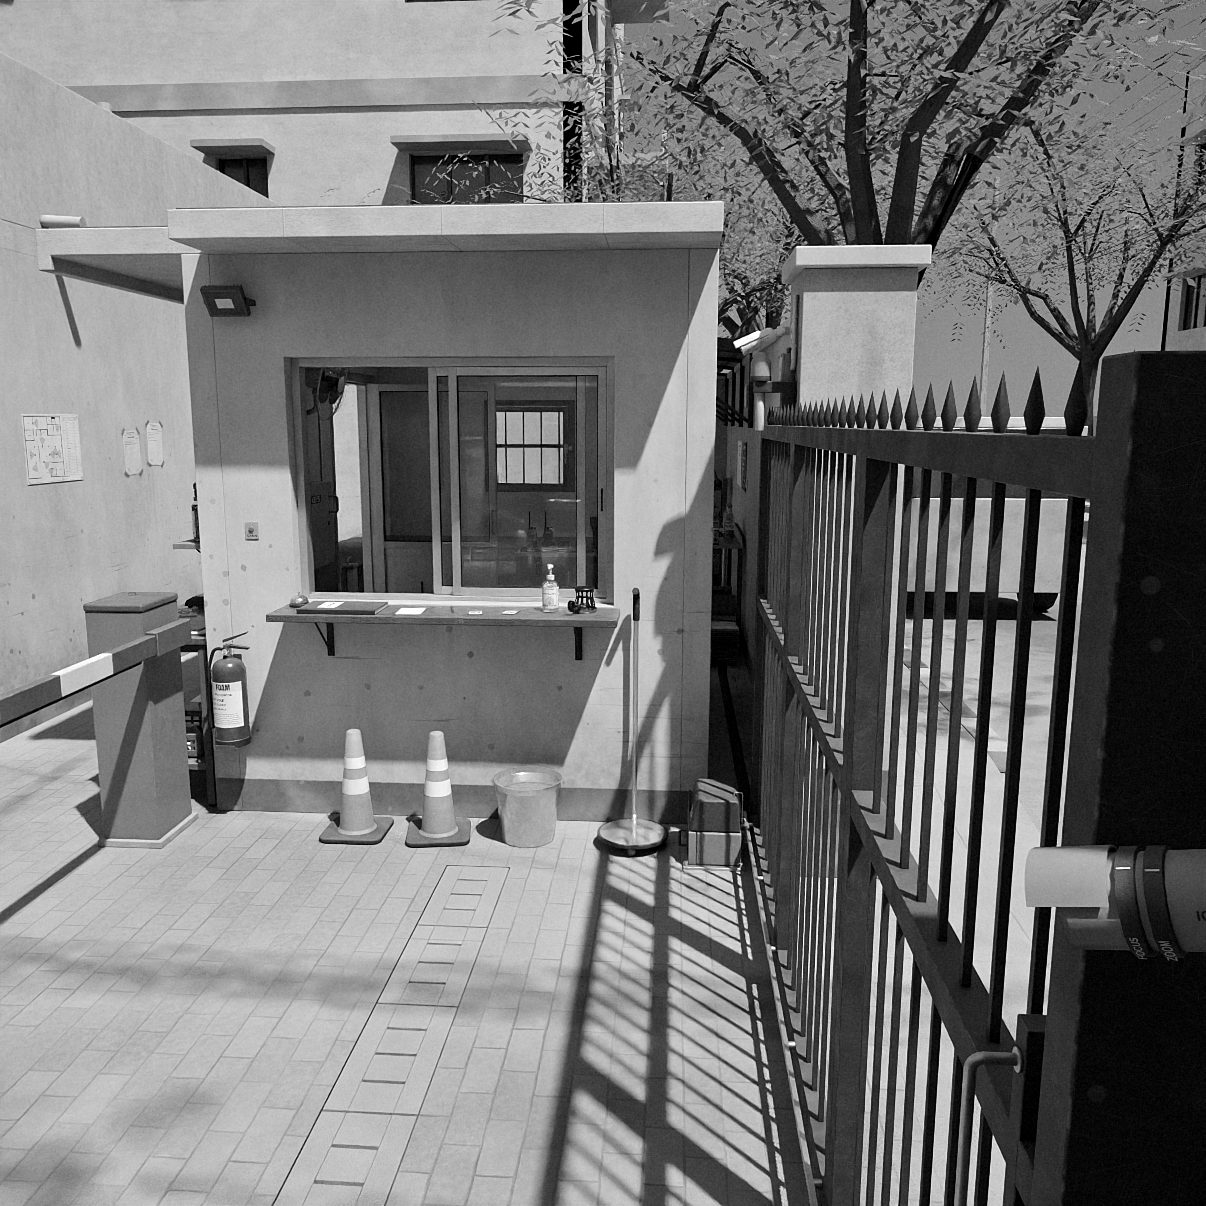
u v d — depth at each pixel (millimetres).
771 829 3677
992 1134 1157
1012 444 1032
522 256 4193
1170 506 703
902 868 1580
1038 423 1034
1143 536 708
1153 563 711
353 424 11006
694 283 4160
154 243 4298
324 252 4248
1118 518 713
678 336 4201
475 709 4542
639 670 4455
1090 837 752
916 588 1507
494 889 3924
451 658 4510
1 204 5635
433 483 4506
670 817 4559
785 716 3044
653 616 4409
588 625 4161
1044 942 996
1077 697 780
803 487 2925
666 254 4149
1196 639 717
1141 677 725
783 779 3078
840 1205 2070
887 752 3922
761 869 3746
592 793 4568
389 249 4172
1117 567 714
